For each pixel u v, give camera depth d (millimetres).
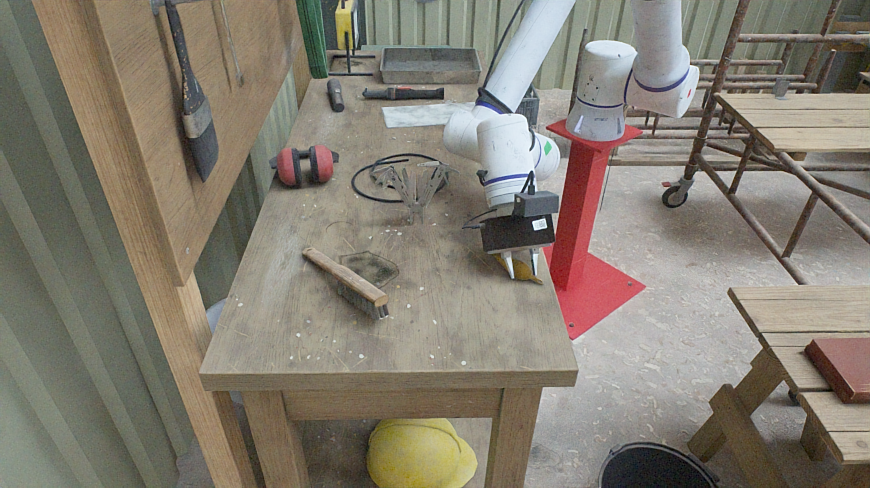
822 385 1223
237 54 1154
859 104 2401
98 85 723
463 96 1862
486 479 1292
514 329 1016
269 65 1411
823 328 1361
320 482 1458
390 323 1024
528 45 1273
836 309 1414
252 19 1263
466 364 950
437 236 1239
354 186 1388
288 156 1341
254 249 1194
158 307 948
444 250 1199
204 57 971
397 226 1267
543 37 1281
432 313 1046
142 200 825
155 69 786
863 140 2129
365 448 1537
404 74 1916
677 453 1506
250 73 1246
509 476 1196
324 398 1052
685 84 1708
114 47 678
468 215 1305
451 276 1131
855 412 1168
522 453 1149
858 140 2129
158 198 793
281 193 1371
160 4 778
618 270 2500
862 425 1143
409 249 1200
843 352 1240
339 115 1732
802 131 2185
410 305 1063
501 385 963
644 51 1588
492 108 1256
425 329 1014
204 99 883
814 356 1268
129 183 808
